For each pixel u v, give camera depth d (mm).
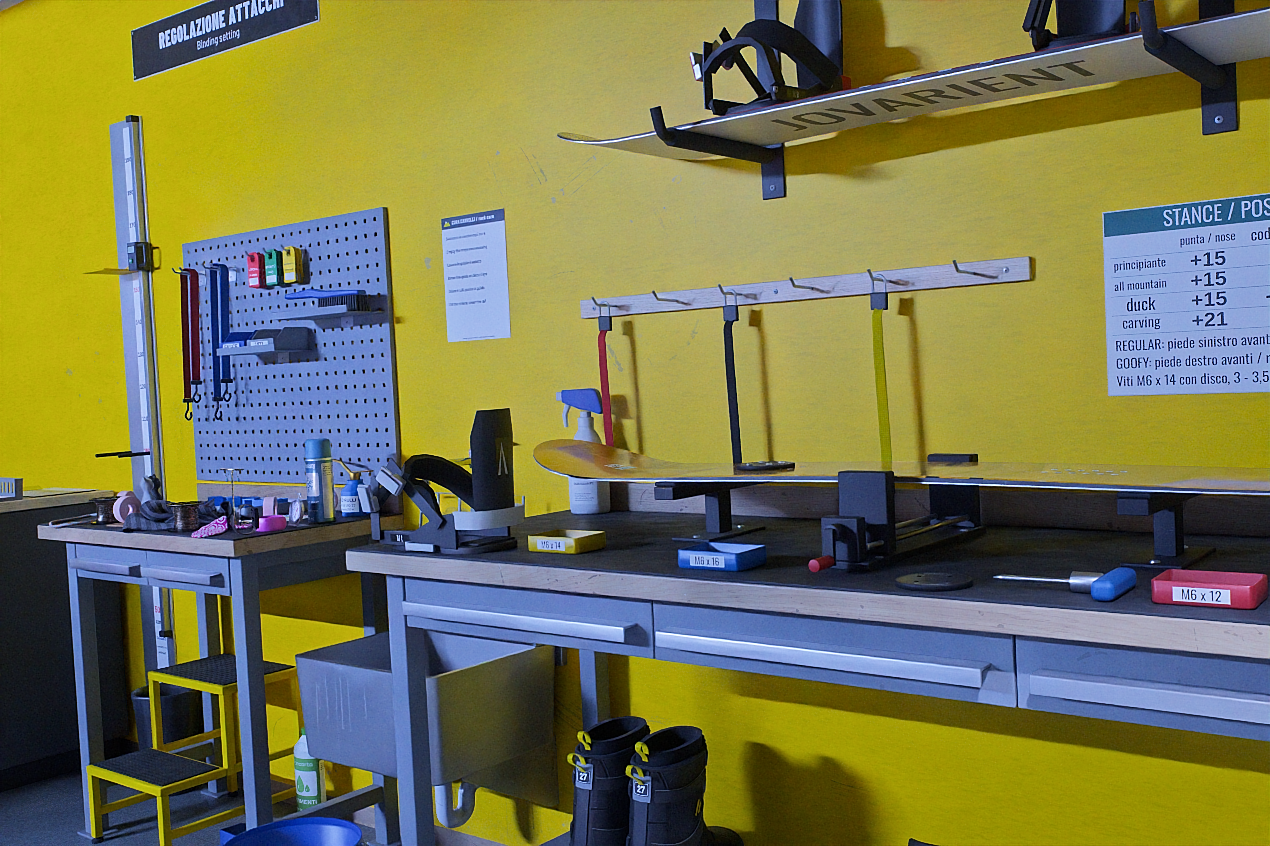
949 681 1559
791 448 2416
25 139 4234
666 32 2539
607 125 2651
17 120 4261
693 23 2496
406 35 3022
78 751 3940
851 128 2292
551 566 1954
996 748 2193
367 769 2650
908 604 1570
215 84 3528
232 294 3515
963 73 1851
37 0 4124
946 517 2079
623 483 2663
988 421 2164
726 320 2428
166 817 3069
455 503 3019
